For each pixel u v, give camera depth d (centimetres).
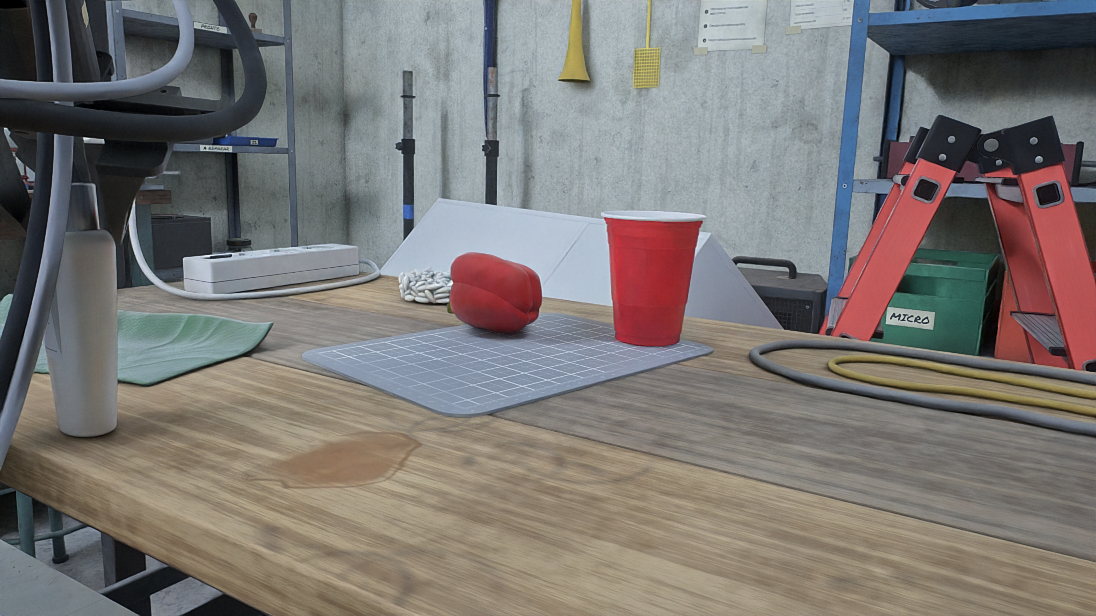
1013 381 61.8
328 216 329.8
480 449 44.9
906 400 55.8
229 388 55.0
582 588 30.6
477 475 41.2
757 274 224.3
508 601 29.6
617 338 72.1
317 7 312.3
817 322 198.9
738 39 238.4
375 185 326.8
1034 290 135.5
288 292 91.2
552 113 276.8
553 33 272.2
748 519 37.0
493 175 265.7
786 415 52.7
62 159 19.3
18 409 18.0
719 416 52.1
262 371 59.5
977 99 207.4
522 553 33.2
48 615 31.2
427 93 305.4
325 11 315.8
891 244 111.5
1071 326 105.0
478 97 292.8
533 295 72.1
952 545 35.0
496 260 71.8
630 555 33.3
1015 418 52.8
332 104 324.5
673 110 252.8
